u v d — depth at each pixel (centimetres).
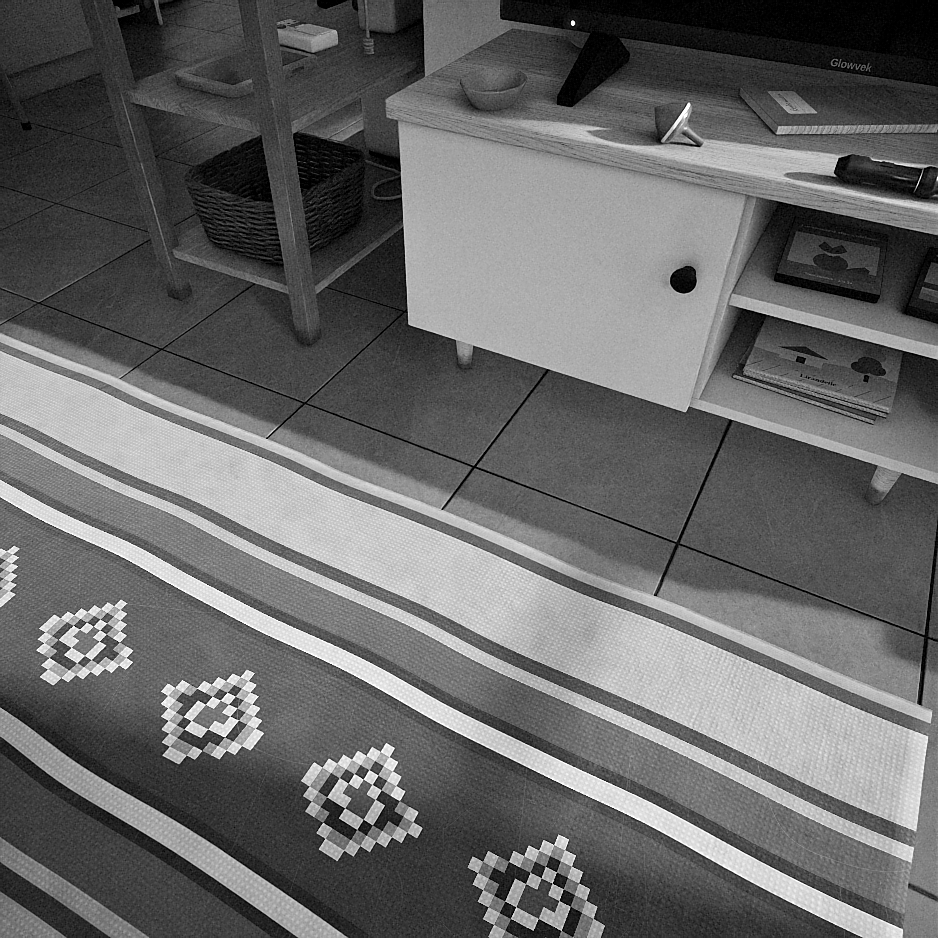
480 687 92.6
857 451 106.4
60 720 89.0
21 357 139.7
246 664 94.6
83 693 91.5
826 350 117.8
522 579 104.2
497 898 75.9
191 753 86.3
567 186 100.3
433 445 124.6
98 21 119.7
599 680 93.4
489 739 87.9
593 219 101.4
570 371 119.3
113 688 92.0
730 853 79.1
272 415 129.6
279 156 119.2
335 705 90.7
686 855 79.0
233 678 93.2
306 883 76.7
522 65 114.9
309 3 325.8
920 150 92.8
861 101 101.7
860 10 89.7
